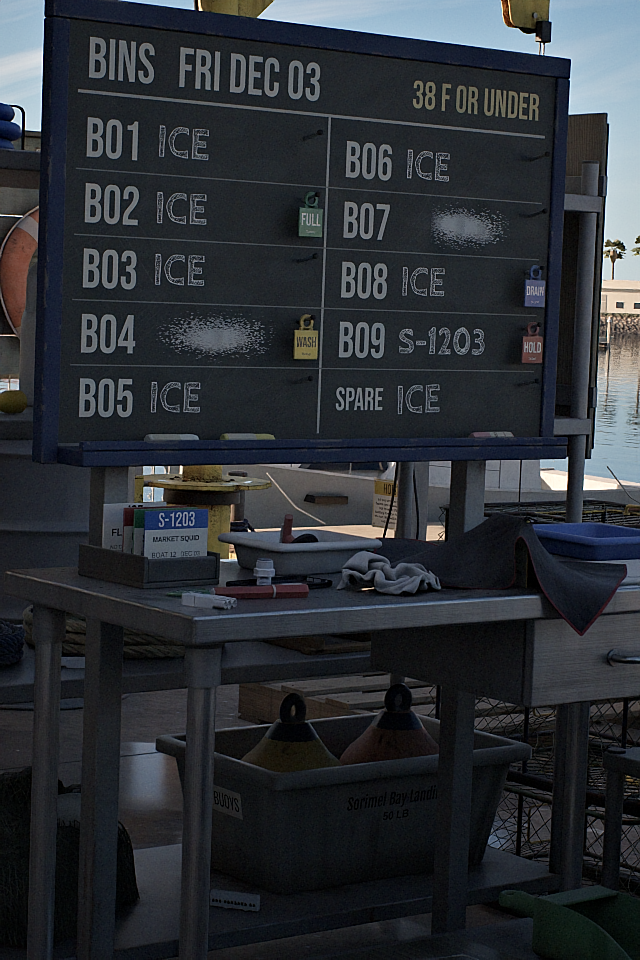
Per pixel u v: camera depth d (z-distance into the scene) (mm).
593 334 4245
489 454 3695
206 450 3356
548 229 3829
